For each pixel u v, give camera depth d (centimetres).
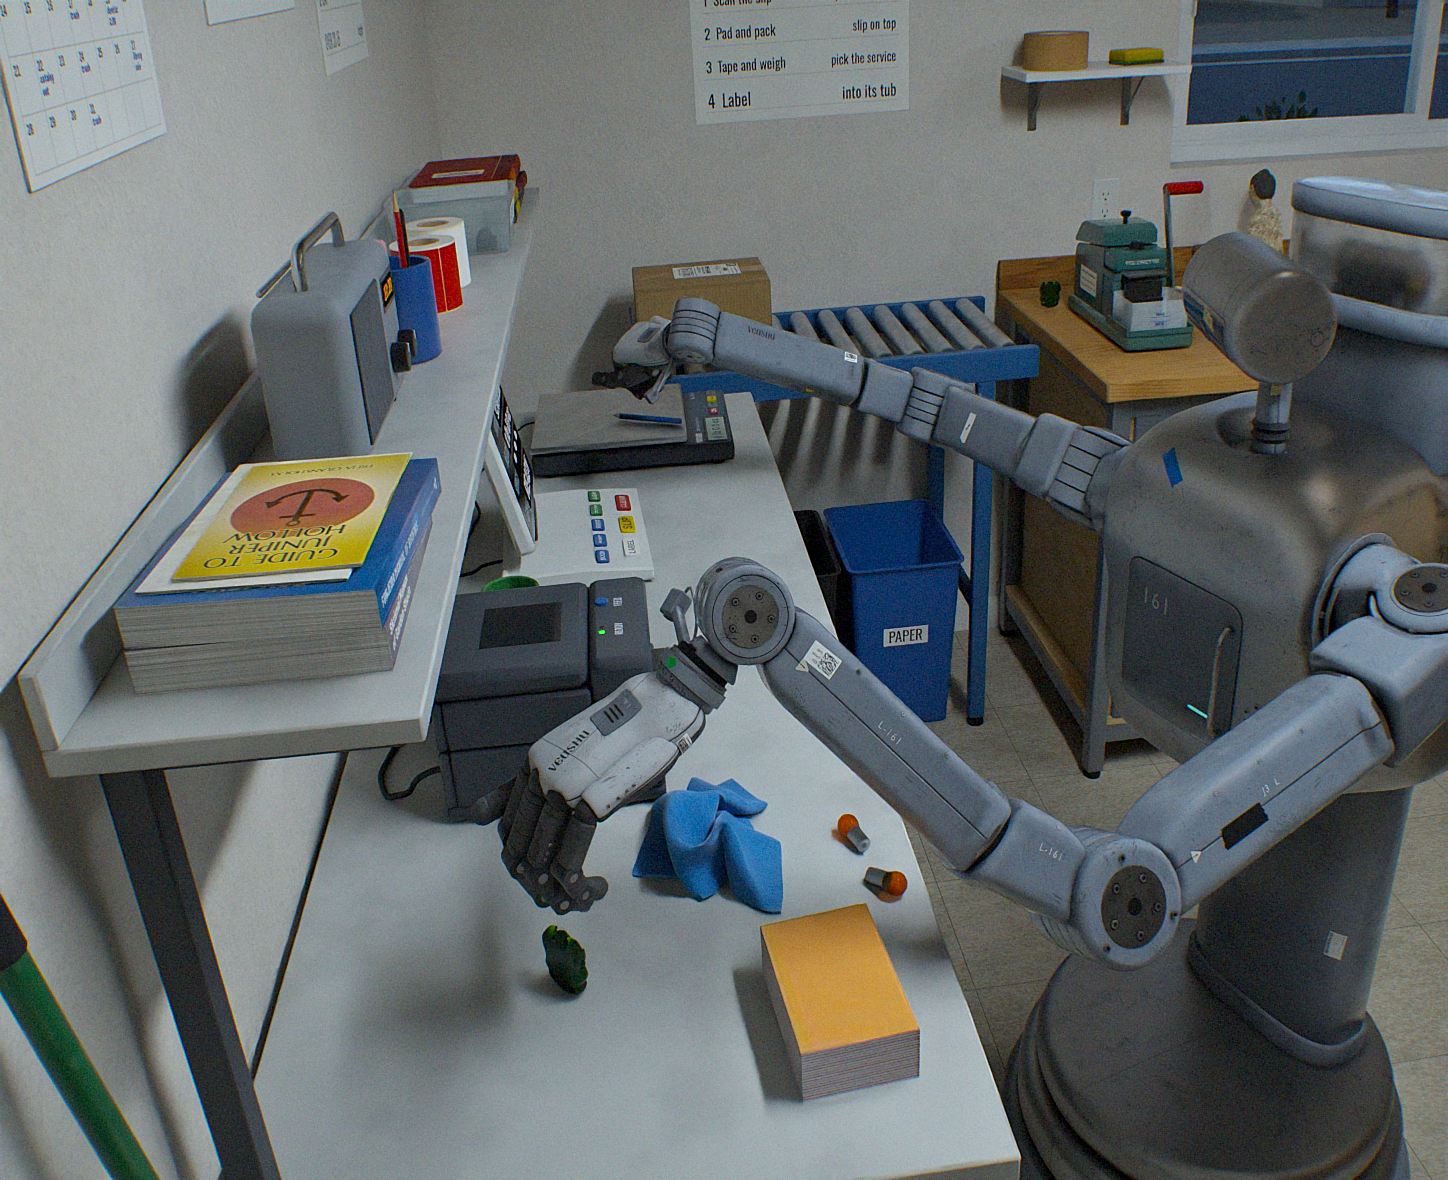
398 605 84.3
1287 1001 179.5
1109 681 165.4
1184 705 151.5
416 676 80.2
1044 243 317.0
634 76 291.2
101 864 85.3
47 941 76.6
